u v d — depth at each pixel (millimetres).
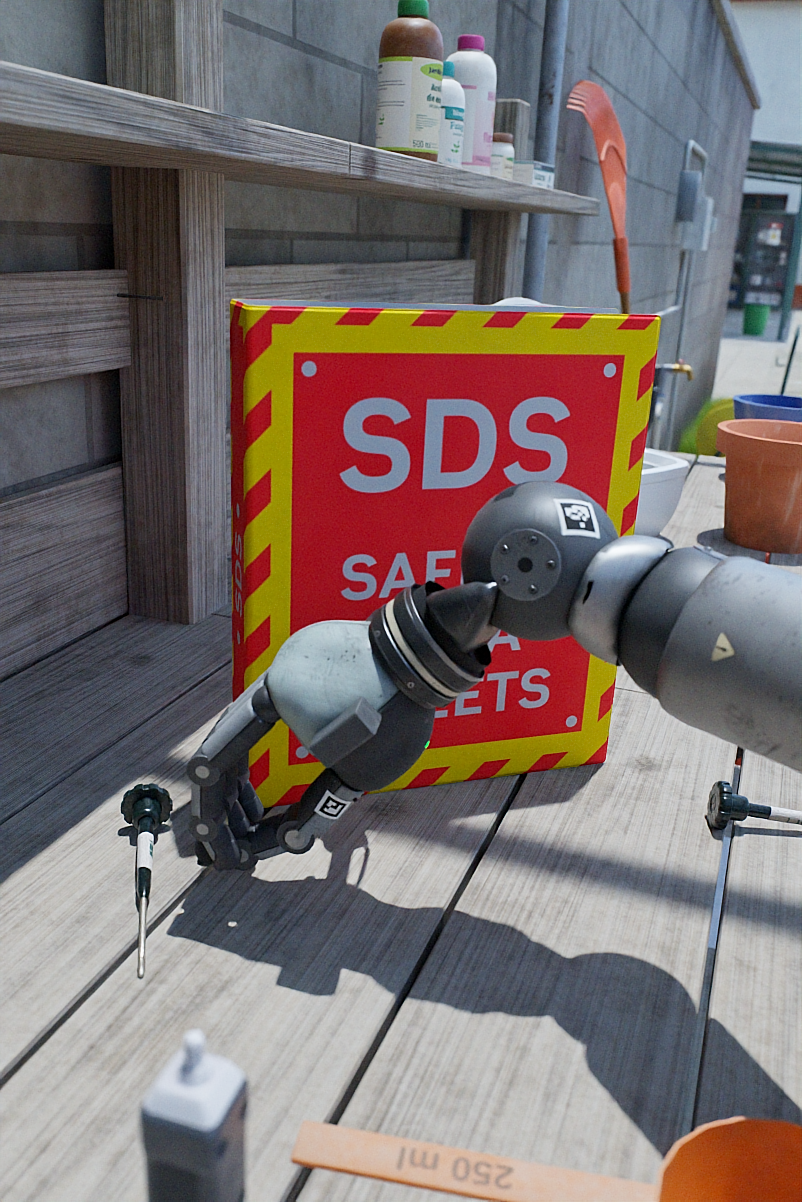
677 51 3823
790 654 390
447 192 1065
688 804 702
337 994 513
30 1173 410
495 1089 460
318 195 1275
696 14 4137
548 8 1928
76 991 507
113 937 546
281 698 512
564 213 1743
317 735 505
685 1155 384
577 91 2364
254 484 598
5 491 837
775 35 21315
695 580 457
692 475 1700
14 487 846
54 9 802
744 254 21136
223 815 556
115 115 547
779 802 711
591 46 2517
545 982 528
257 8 1076
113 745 743
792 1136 392
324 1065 469
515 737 717
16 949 533
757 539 1292
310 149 759
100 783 693
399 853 631
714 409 4898
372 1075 465
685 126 4363
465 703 694
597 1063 478
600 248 3034
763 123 21856
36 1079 454
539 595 473
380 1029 497
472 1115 446
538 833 659
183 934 551
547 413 643
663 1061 481
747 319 15160
